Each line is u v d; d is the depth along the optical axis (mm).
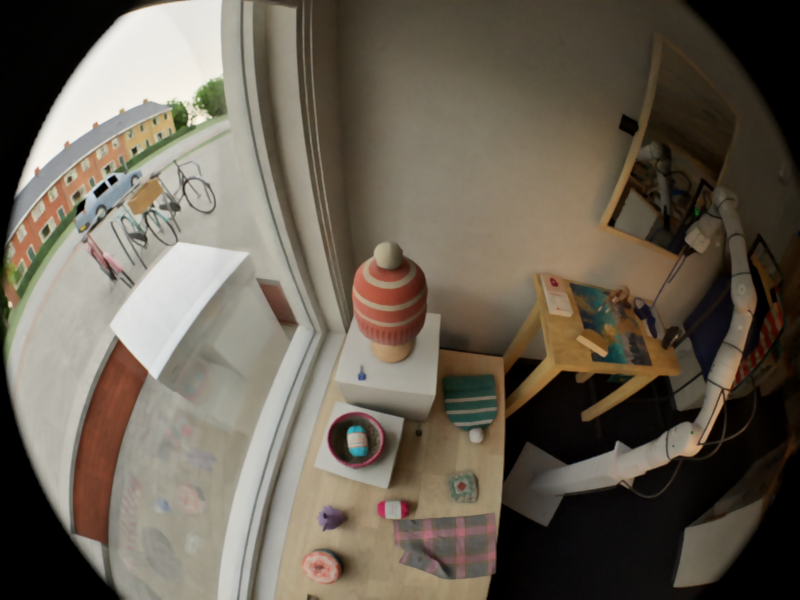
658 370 704
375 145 740
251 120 431
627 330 836
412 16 384
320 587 463
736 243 248
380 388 708
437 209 901
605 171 630
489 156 712
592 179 670
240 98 380
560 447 1224
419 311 586
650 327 845
